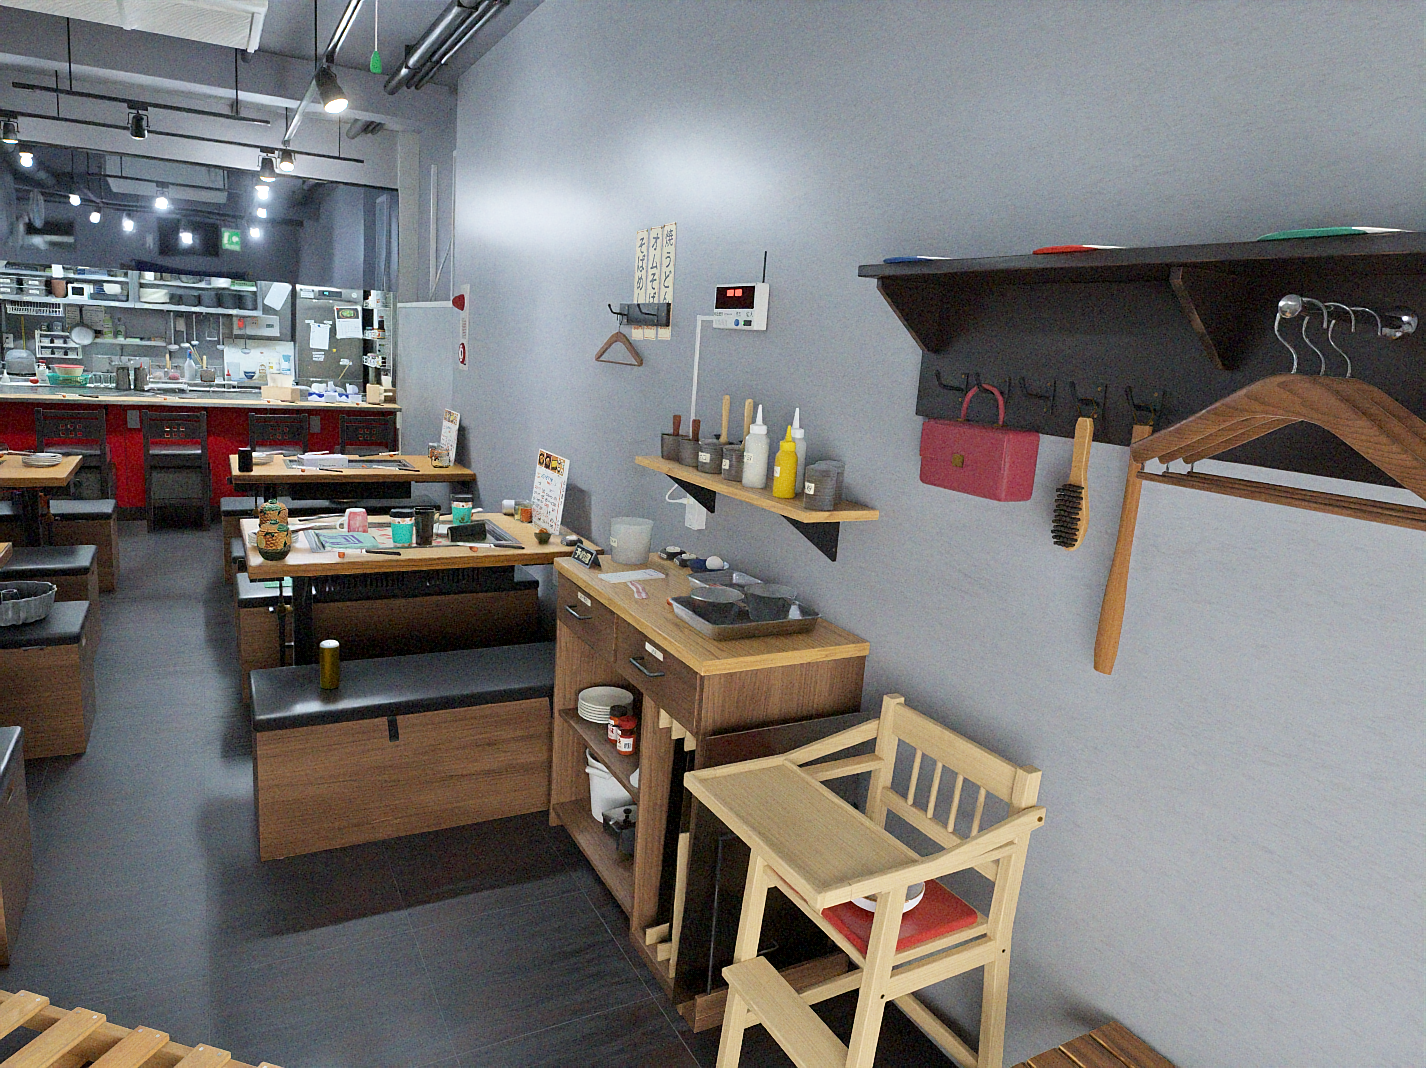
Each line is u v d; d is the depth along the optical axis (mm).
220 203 6202
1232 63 1308
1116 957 1530
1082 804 1583
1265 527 1292
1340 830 1215
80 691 2991
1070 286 1547
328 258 6590
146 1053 1689
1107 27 1486
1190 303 1236
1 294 7711
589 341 3520
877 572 2051
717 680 1909
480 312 4871
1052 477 1618
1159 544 1439
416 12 4094
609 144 3291
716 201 2629
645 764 2198
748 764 1744
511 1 3880
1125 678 1500
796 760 1801
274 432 6309
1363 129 1162
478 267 4879
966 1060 1757
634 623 2167
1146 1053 1446
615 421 3323
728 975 1750
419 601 3758
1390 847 1162
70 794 2772
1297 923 1267
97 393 6366
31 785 2805
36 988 1974
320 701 2549
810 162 2222
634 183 3115
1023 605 1685
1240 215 1307
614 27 3221
